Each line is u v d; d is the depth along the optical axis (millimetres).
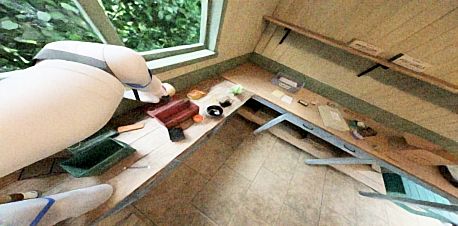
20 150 66
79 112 91
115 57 151
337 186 1525
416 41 793
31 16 767
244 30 942
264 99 1124
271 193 1297
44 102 78
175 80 794
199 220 1028
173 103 783
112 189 465
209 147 1482
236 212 1120
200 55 791
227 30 795
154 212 998
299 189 1394
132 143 594
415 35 778
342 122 1041
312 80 1316
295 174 1505
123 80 177
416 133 1182
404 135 971
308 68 1252
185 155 1301
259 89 1185
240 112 1700
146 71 188
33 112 71
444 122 1017
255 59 1488
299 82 1355
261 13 932
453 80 832
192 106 783
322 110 1133
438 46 765
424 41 777
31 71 90
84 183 461
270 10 993
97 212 420
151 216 979
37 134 71
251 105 1857
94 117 101
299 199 1322
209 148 1473
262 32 1206
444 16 684
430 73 861
